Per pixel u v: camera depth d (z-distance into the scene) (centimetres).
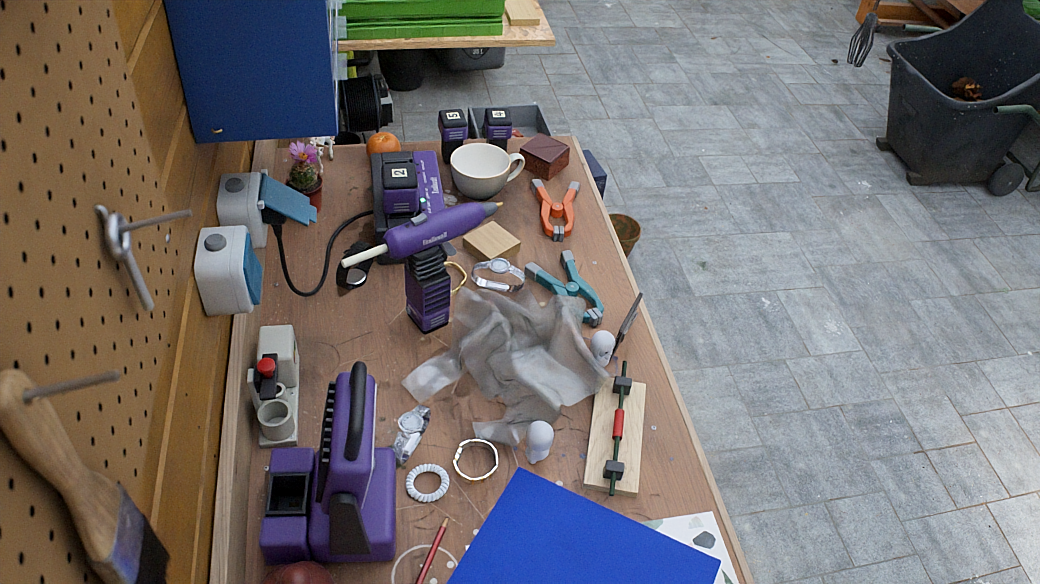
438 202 122.1
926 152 298.5
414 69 324.3
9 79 34.8
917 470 208.2
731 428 214.9
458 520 91.2
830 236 281.9
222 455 84.7
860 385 229.8
